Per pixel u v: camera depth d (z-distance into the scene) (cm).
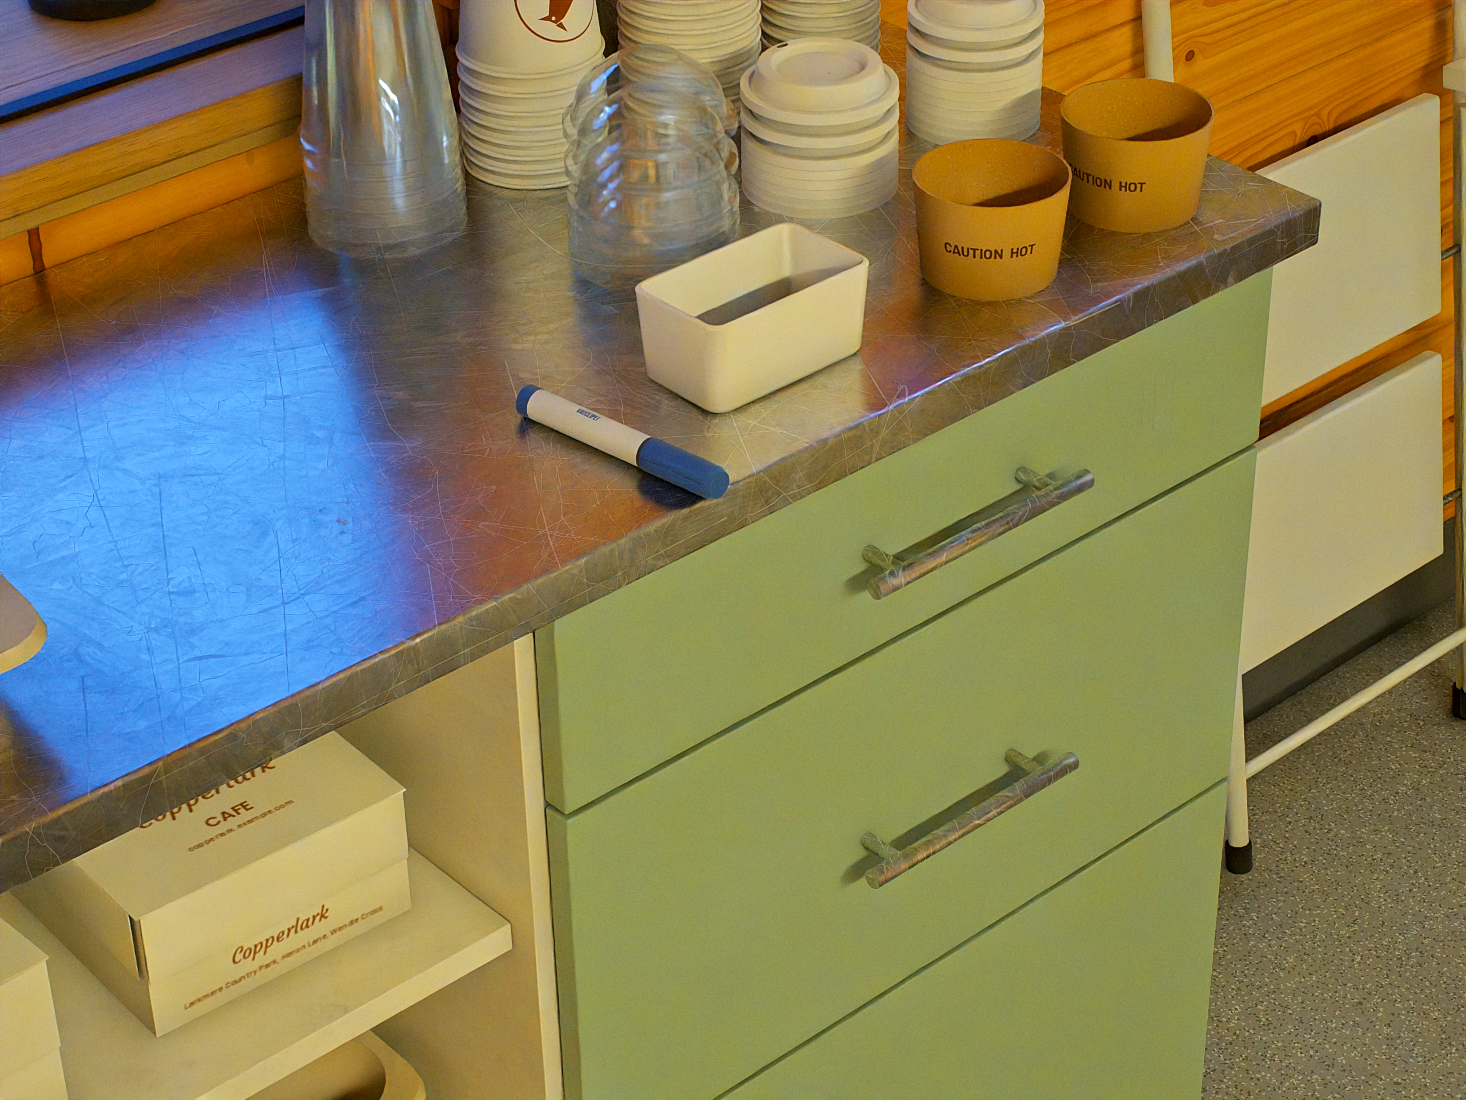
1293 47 249.1
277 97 177.5
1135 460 180.9
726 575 159.6
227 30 182.2
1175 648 192.4
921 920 185.3
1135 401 178.5
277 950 161.3
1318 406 273.8
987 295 169.3
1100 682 188.1
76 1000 160.8
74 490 154.2
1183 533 187.7
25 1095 150.9
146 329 168.4
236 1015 159.5
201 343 166.9
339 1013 159.5
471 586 146.2
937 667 175.8
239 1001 160.5
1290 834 273.1
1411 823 274.2
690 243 176.0
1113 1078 209.3
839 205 178.0
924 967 188.2
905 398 160.6
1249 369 185.3
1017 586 177.9
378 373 163.8
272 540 150.0
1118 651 188.1
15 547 149.8
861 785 175.4
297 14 184.1
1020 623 179.7
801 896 175.8
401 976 161.9
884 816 178.2
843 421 158.7
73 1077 155.8
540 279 172.6
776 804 170.6
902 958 185.5
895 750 176.3
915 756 177.9
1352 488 264.3
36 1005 148.7
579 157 182.4
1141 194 174.5
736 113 188.8
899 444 161.4
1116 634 187.1
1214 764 201.5
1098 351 170.2
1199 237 175.5
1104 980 203.1
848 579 166.8
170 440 158.2
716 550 158.2
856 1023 185.0
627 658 156.9
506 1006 169.9
